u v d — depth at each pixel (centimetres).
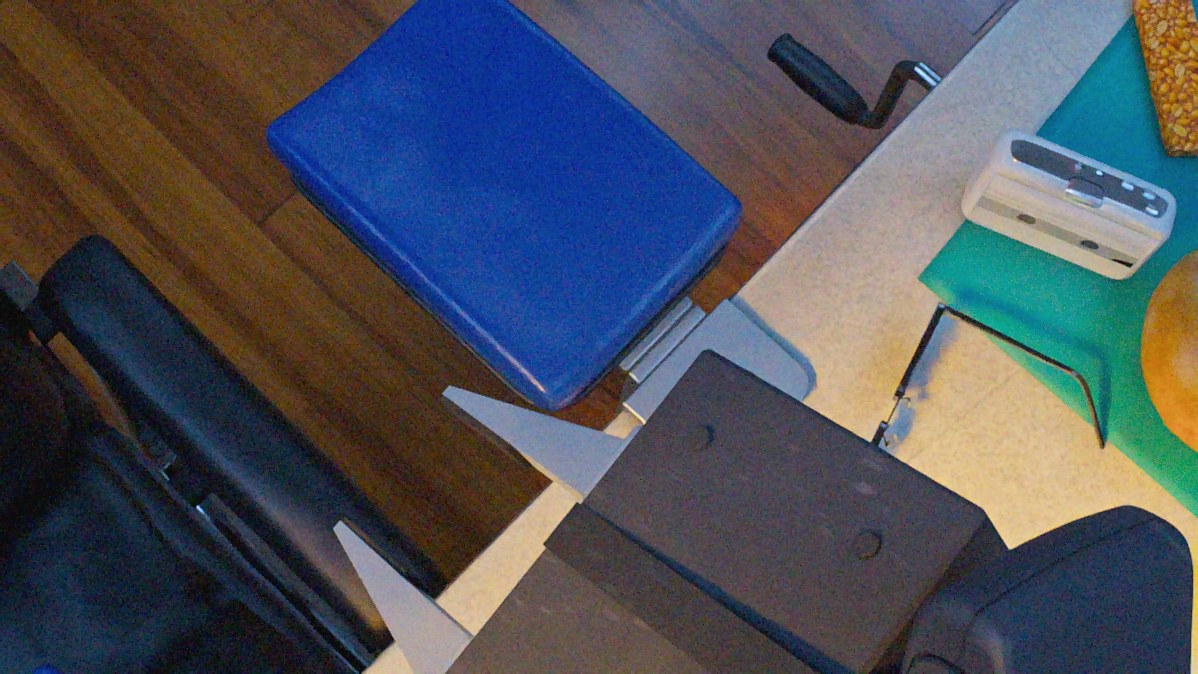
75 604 108.7
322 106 93.3
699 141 181.5
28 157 175.1
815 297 96.1
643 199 92.8
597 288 91.0
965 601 26.3
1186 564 29.1
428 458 166.9
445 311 89.5
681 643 34.3
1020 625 26.0
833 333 95.4
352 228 91.7
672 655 34.7
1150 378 90.2
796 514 35.1
